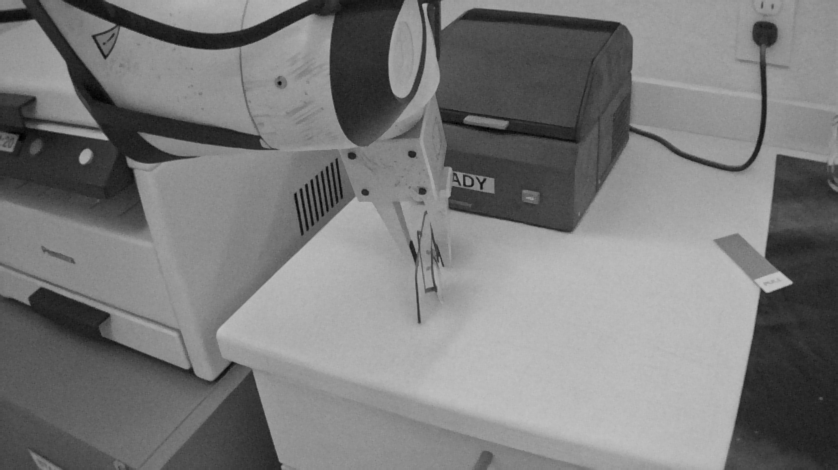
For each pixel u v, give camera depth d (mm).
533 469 593
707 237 716
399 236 650
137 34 363
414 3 400
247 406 861
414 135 521
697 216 749
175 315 792
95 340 918
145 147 395
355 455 694
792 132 850
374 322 647
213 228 786
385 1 361
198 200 757
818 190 773
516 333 621
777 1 799
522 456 590
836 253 671
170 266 746
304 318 658
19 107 698
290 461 755
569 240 731
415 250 677
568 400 550
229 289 829
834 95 827
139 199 824
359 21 348
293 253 935
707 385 546
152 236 736
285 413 710
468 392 566
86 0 261
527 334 618
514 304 654
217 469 823
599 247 717
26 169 727
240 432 855
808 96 844
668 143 879
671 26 884
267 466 920
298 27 345
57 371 868
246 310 673
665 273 672
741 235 713
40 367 875
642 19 897
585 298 652
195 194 751
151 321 827
